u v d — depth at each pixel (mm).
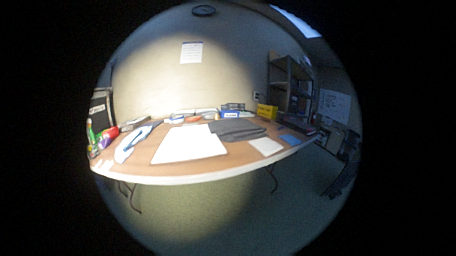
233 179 927
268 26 442
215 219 485
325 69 766
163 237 200
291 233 219
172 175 144
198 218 475
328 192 306
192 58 563
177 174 149
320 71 989
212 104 830
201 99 776
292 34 483
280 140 304
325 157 1019
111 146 167
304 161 1080
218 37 503
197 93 739
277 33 517
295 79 985
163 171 149
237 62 697
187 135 319
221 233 362
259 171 1029
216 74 708
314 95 1340
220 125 375
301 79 906
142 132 303
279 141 296
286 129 441
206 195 715
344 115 642
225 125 366
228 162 196
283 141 296
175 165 173
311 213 292
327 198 305
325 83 1012
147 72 457
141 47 254
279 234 262
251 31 501
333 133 988
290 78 564
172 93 658
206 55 586
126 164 127
